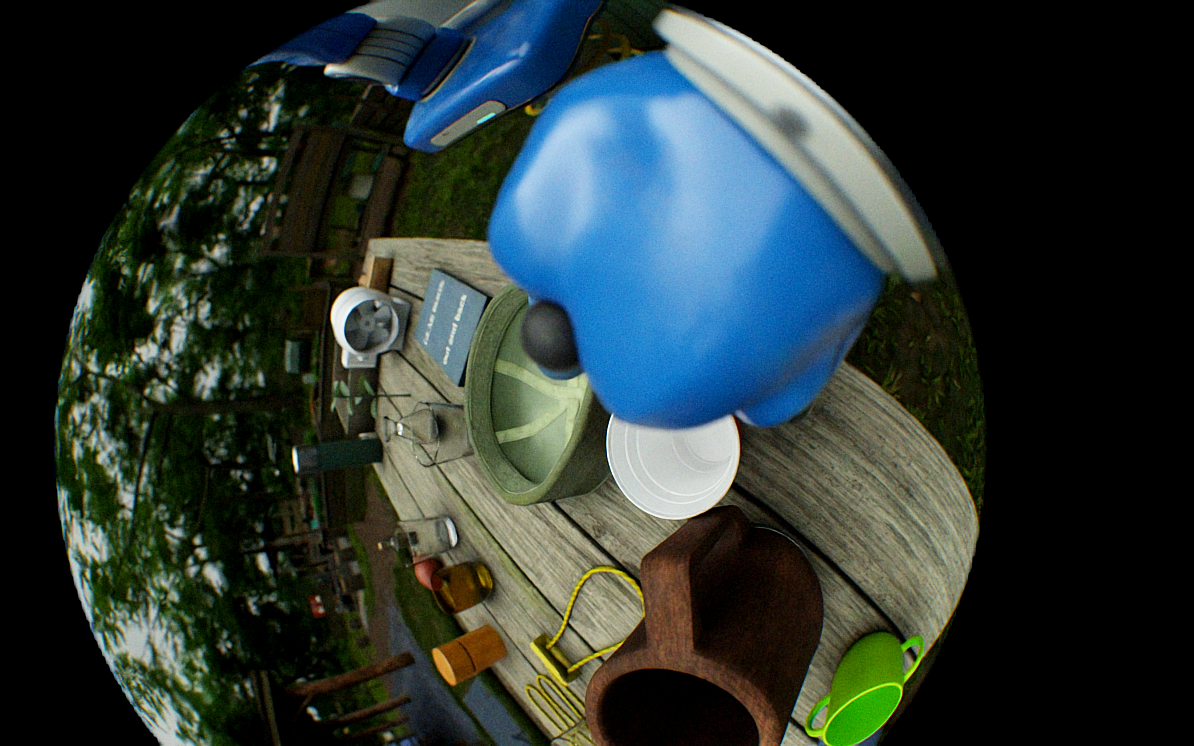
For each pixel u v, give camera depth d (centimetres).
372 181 232.8
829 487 15.7
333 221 603.9
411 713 550.9
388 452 82.4
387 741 697.1
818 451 16.4
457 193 175.0
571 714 38.7
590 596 34.6
